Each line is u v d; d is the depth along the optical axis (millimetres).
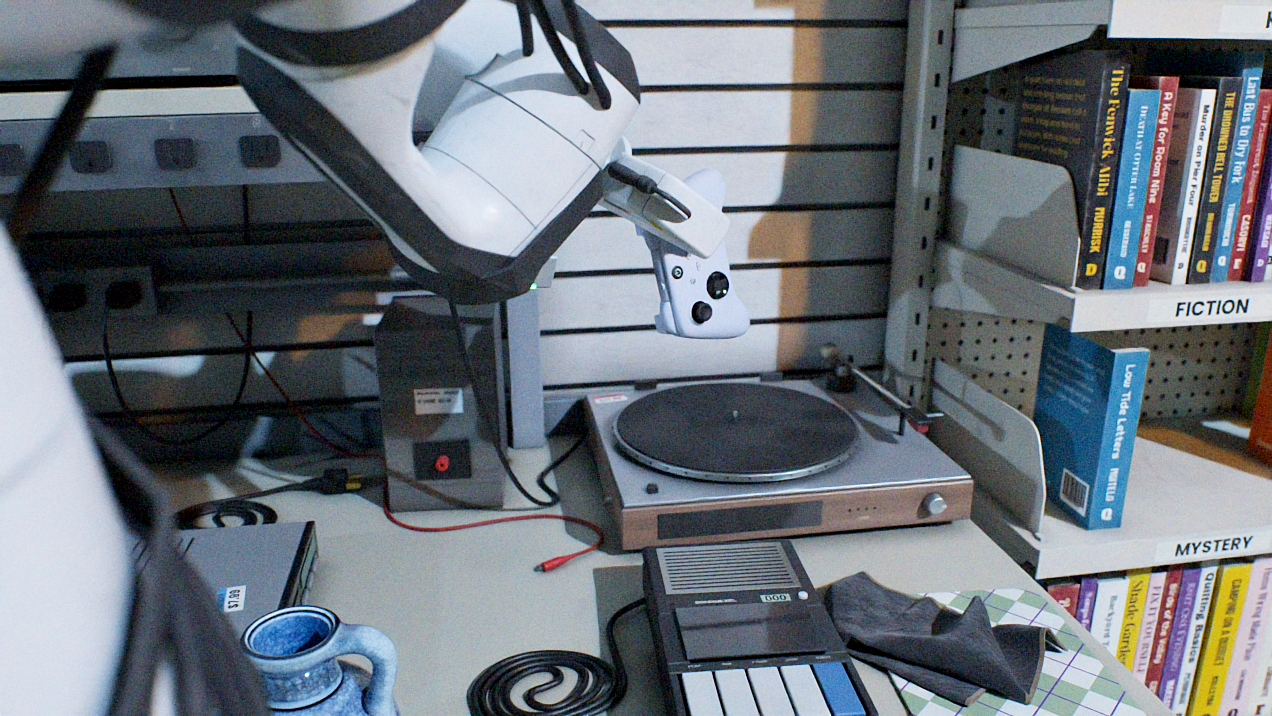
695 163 1219
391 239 549
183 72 818
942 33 1145
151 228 1148
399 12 360
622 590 911
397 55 382
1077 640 820
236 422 1197
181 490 1122
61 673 180
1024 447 1084
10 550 170
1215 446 1295
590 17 549
